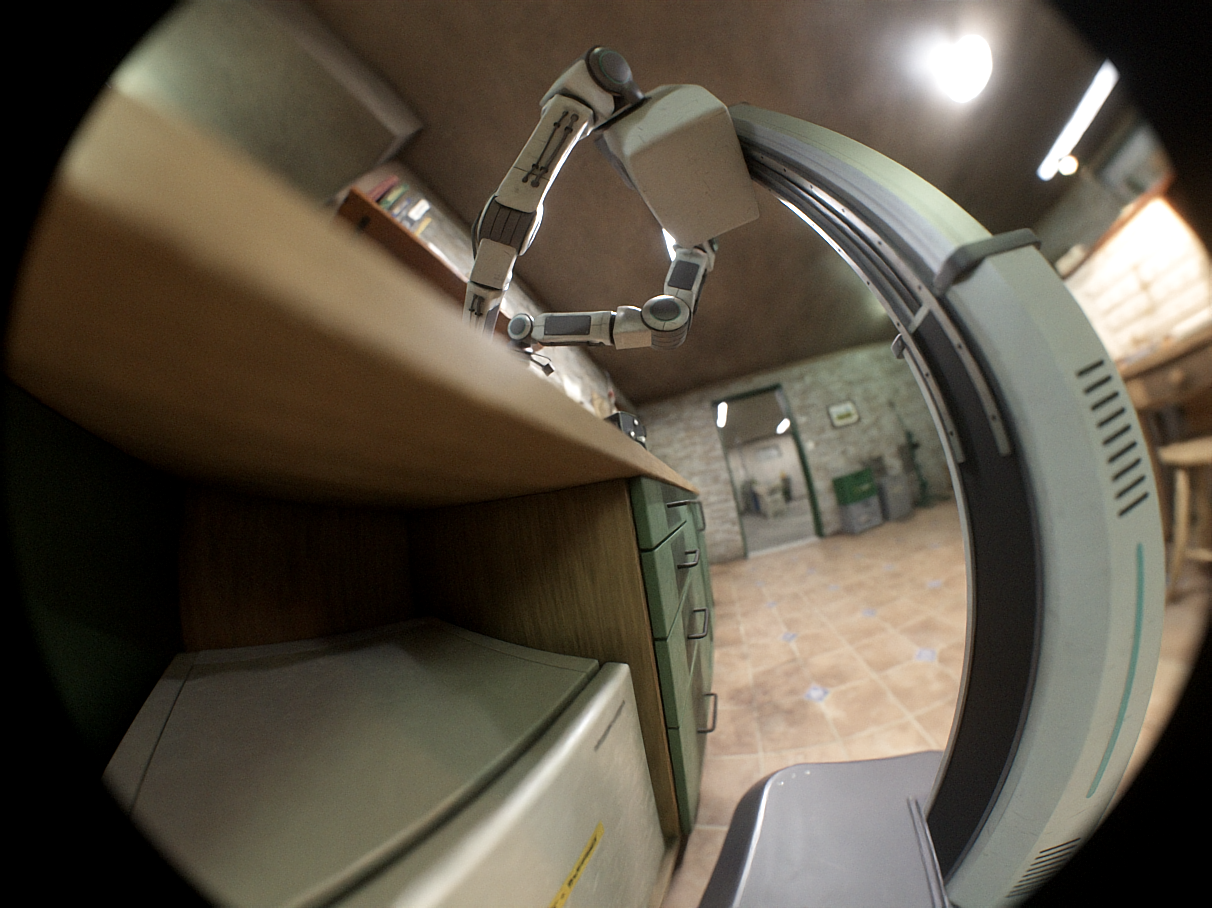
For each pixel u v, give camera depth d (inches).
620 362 97.88
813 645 26.87
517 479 9.42
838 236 6.82
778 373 113.20
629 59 11.68
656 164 9.36
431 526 17.75
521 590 13.11
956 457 4.04
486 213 9.60
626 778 4.69
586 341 19.69
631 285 61.61
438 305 2.78
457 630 12.02
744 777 9.16
